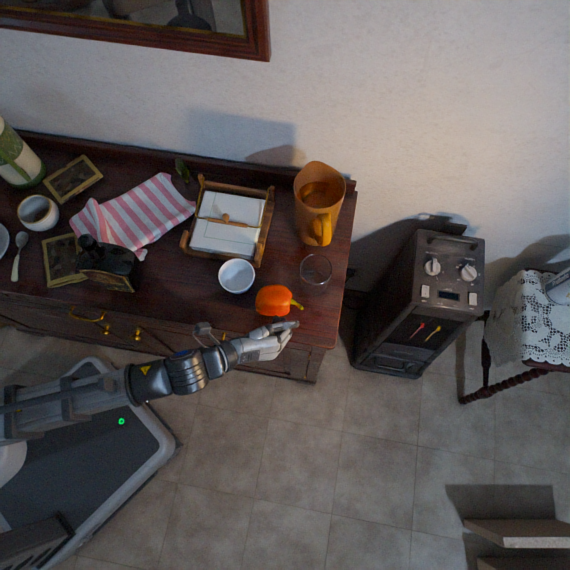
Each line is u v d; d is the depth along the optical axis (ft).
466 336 6.131
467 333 6.146
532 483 5.454
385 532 5.278
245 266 3.368
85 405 2.536
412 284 3.713
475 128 2.894
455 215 3.915
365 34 2.392
